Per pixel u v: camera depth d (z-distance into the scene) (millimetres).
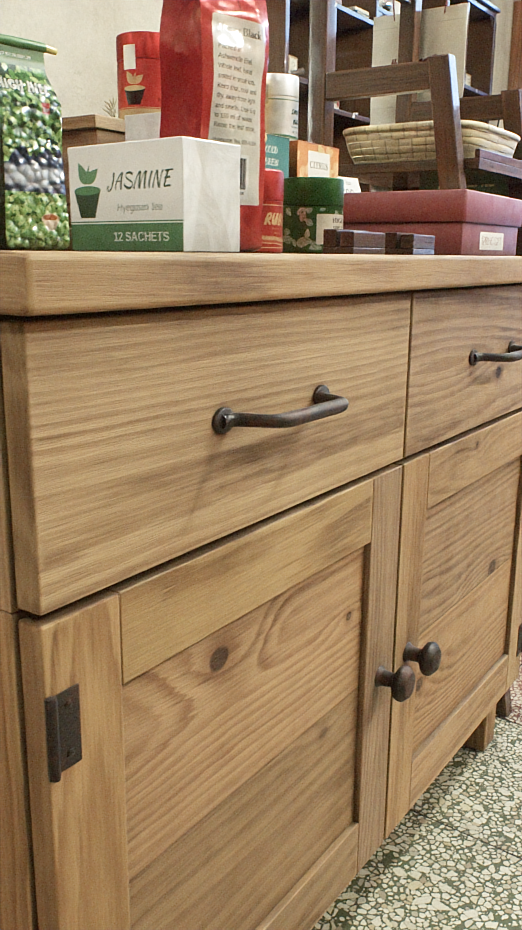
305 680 725
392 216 985
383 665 842
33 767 481
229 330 552
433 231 967
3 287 402
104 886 528
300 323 622
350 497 730
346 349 686
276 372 605
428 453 862
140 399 491
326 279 615
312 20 1329
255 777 678
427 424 846
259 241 710
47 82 751
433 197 955
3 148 713
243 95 662
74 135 923
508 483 1117
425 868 1038
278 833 724
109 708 508
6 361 426
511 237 1106
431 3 4500
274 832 718
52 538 450
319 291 610
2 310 406
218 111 649
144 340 486
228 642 617
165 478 520
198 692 595
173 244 537
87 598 492
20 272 394
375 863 1046
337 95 1333
